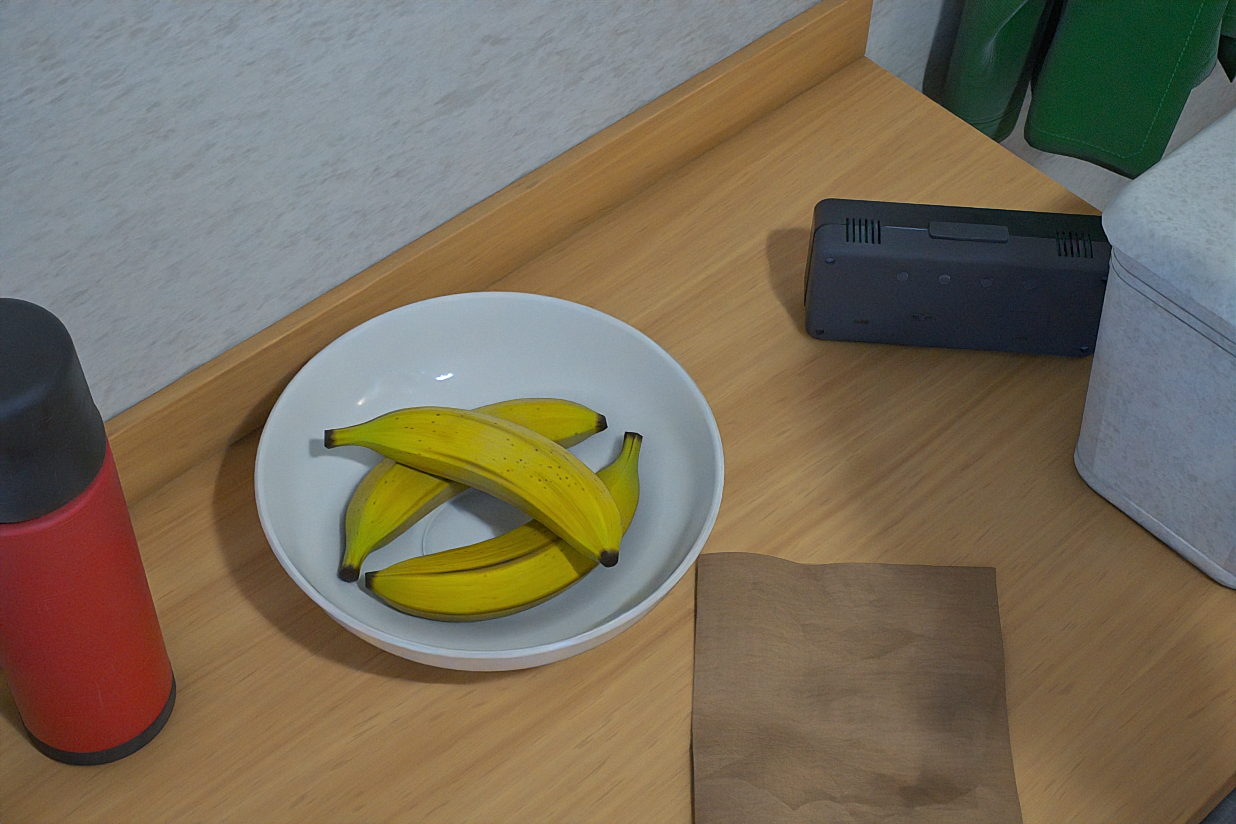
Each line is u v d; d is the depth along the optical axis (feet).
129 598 2.921
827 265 3.628
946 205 4.060
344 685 3.260
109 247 3.140
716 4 3.931
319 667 3.282
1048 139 4.429
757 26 4.084
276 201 3.355
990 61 4.452
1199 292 3.009
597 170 3.900
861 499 3.544
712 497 3.211
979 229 3.631
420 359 3.516
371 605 3.225
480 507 3.480
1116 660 3.327
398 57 3.356
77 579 2.788
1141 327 3.192
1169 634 3.364
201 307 3.381
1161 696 3.281
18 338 2.584
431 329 3.503
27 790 3.118
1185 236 3.037
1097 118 4.361
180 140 3.110
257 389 3.550
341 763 3.163
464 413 3.272
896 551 3.468
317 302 3.566
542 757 3.178
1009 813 3.104
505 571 3.196
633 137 3.921
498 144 3.700
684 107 3.986
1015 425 3.668
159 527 3.468
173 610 3.352
